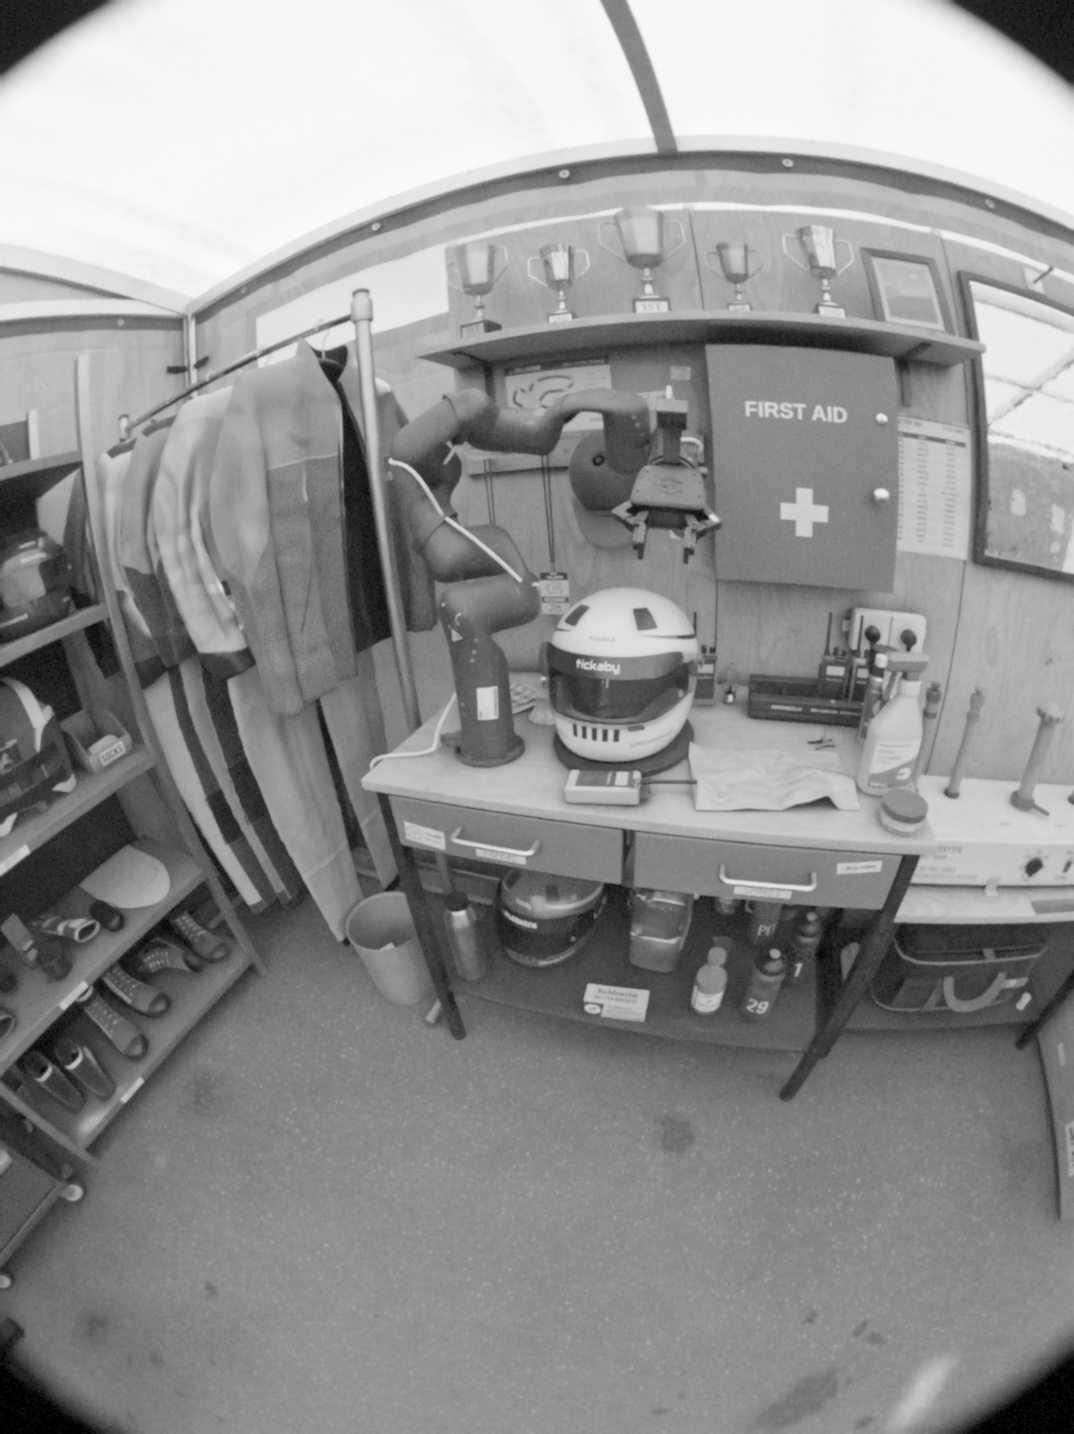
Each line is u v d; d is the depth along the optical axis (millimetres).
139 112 302
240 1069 1160
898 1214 611
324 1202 826
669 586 1152
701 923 1326
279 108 487
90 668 1289
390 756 997
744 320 706
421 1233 777
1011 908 750
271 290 1169
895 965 998
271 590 821
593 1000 1081
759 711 1011
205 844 1520
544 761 944
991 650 918
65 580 913
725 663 1182
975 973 895
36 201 390
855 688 948
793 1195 759
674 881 794
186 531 846
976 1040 955
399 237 1012
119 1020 1061
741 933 1271
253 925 1713
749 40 291
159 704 1171
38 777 996
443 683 1600
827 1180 767
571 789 806
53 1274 332
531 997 1167
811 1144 869
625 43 353
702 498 645
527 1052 1252
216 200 769
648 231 708
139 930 1060
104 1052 1006
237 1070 1155
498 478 1171
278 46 278
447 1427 294
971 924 949
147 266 961
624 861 854
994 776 1022
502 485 1176
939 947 927
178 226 821
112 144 360
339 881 1373
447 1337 528
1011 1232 395
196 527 844
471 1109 1097
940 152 406
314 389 841
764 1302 526
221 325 1267
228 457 748
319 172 781
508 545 899
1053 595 795
